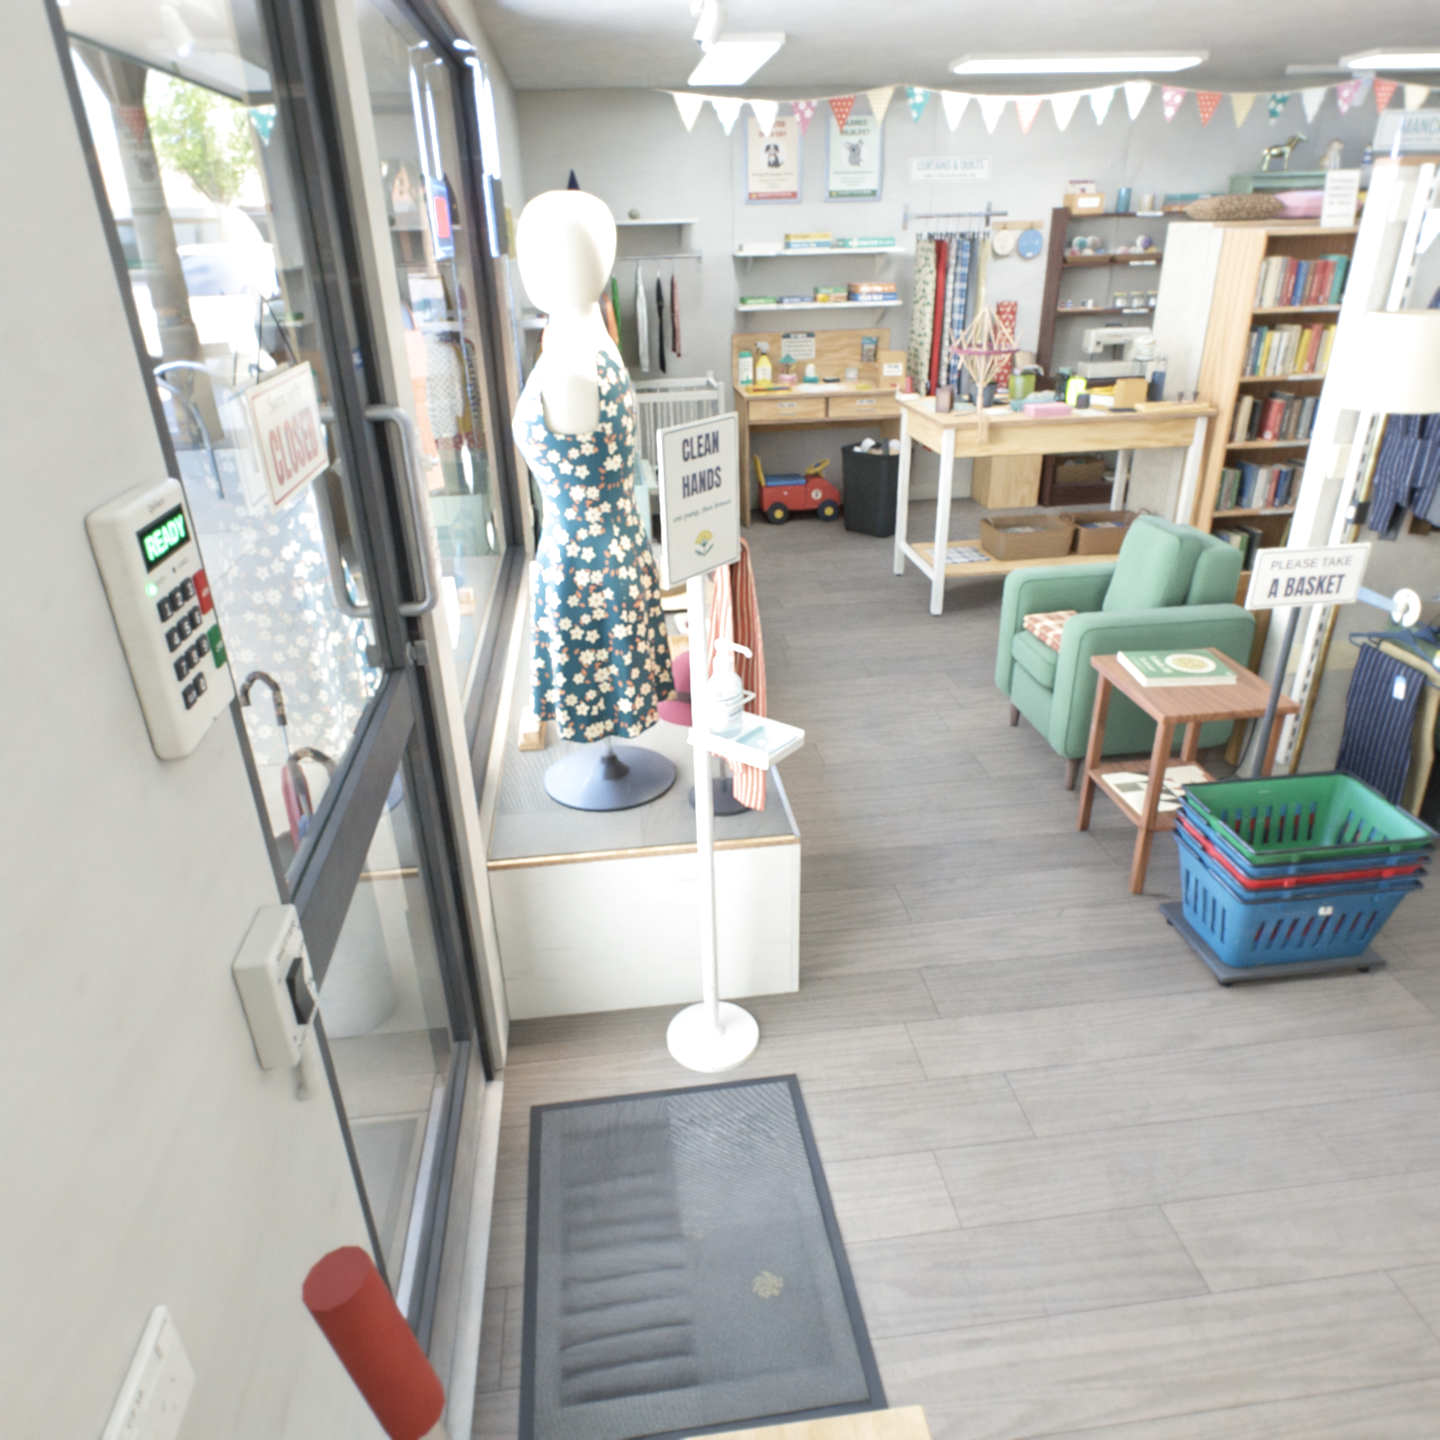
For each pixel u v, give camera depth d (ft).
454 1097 6.318
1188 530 10.752
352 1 4.924
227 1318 2.401
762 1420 5.164
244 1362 2.478
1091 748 9.685
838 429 21.504
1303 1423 5.096
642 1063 7.418
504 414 13.244
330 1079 3.696
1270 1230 6.069
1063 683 10.188
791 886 7.618
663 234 19.474
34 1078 1.715
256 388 3.499
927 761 11.470
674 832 7.509
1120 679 8.916
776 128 18.909
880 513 19.427
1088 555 16.035
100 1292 1.867
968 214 19.109
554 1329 5.612
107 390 2.155
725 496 5.944
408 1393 1.343
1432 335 7.306
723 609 6.818
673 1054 7.464
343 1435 3.180
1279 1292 5.718
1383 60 16.739
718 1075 7.294
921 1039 7.564
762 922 7.733
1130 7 12.556
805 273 20.081
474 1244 6.104
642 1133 6.816
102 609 2.064
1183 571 10.175
